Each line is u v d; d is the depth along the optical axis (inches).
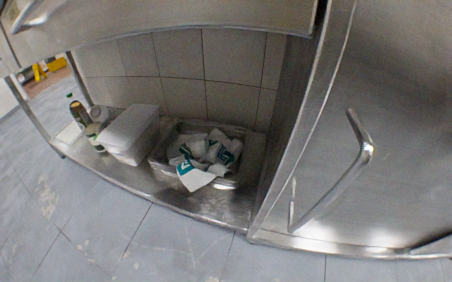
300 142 5.98
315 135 7.10
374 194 8.34
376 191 8.10
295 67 7.45
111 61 29.90
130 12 4.15
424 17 2.23
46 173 30.57
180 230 24.37
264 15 3.46
